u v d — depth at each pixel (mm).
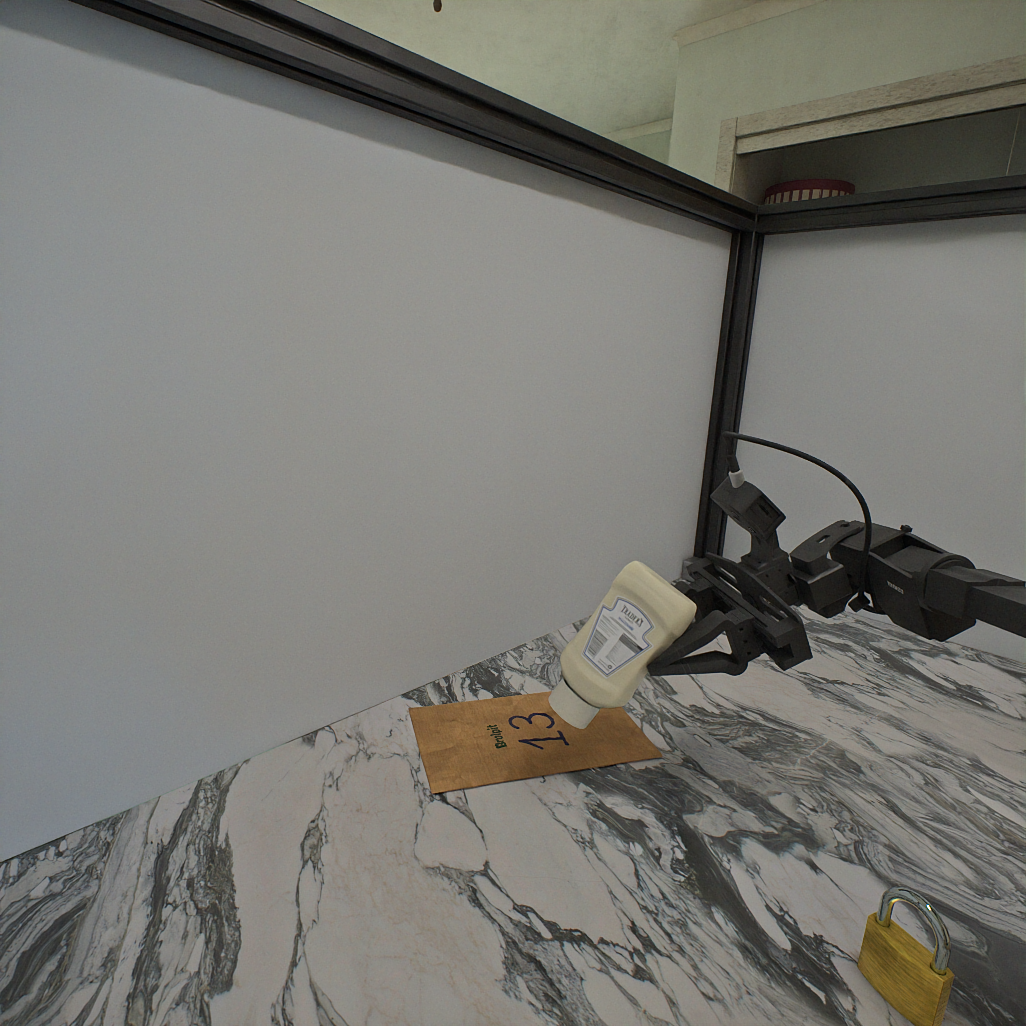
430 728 684
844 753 679
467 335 712
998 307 877
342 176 573
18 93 409
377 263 615
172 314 497
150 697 544
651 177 841
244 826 536
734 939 454
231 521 563
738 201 994
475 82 606
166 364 501
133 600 519
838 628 1000
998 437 896
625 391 949
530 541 861
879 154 2732
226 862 499
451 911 466
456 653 802
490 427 766
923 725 739
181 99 473
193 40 464
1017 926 477
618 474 979
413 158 620
